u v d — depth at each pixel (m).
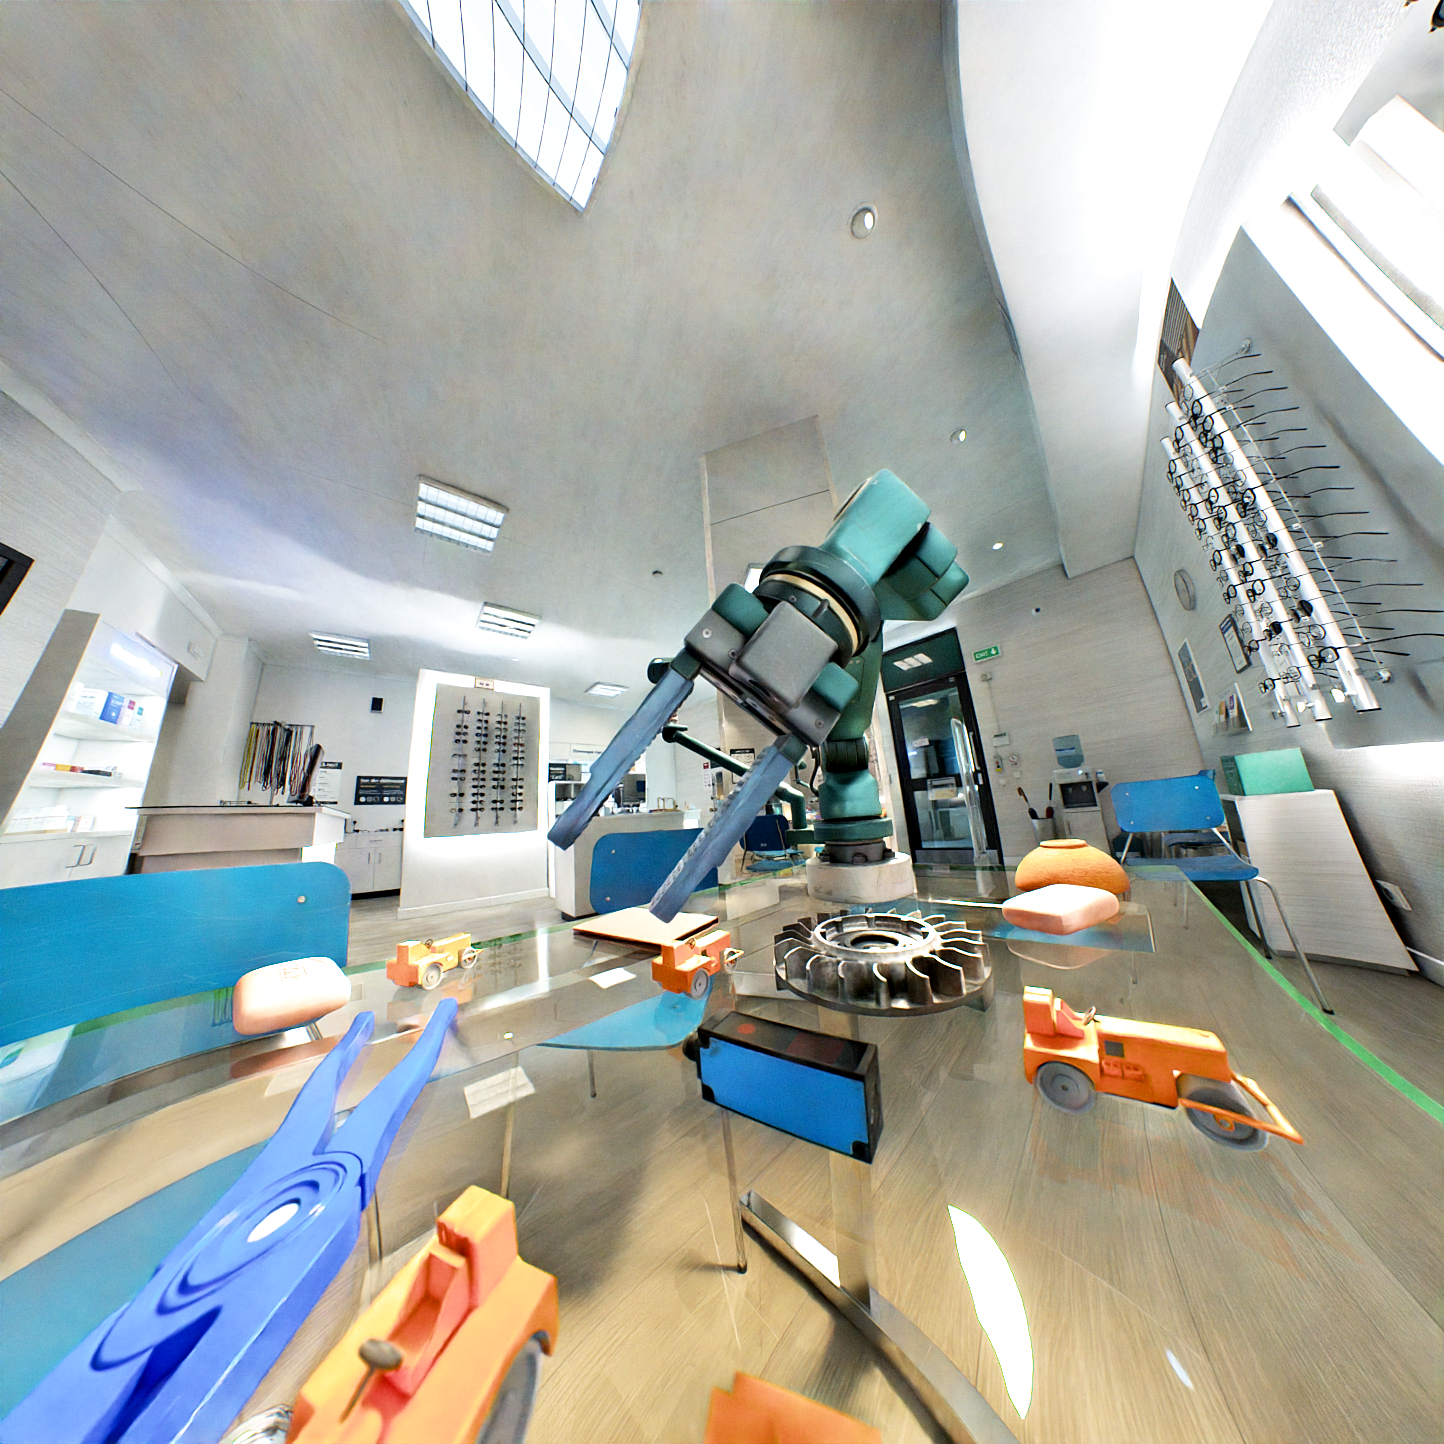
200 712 3.351
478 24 0.841
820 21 0.863
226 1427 0.064
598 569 3.475
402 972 0.263
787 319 1.629
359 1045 0.182
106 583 2.122
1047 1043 0.130
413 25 0.824
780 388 1.978
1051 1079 0.125
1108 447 2.043
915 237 1.299
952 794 4.305
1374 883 1.129
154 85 0.924
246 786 3.921
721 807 0.182
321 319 1.342
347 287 1.261
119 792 2.136
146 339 1.323
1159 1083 0.109
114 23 0.881
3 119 0.991
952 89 0.902
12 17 0.899
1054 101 0.876
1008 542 3.404
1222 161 0.942
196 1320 0.070
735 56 0.893
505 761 4.155
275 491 2.112
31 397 1.475
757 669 0.146
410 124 0.948
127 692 2.209
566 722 7.072
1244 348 0.903
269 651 4.097
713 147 1.043
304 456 1.936
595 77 0.895
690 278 1.439
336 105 0.924
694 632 0.165
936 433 2.278
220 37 0.873
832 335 1.706
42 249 1.151
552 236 1.234
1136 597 3.152
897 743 4.903
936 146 1.053
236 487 2.014
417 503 2.423
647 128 0.993
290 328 1.347
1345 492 0.784
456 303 1.399
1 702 1.496
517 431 2.074
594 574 3.543
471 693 4.041
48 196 1.071
